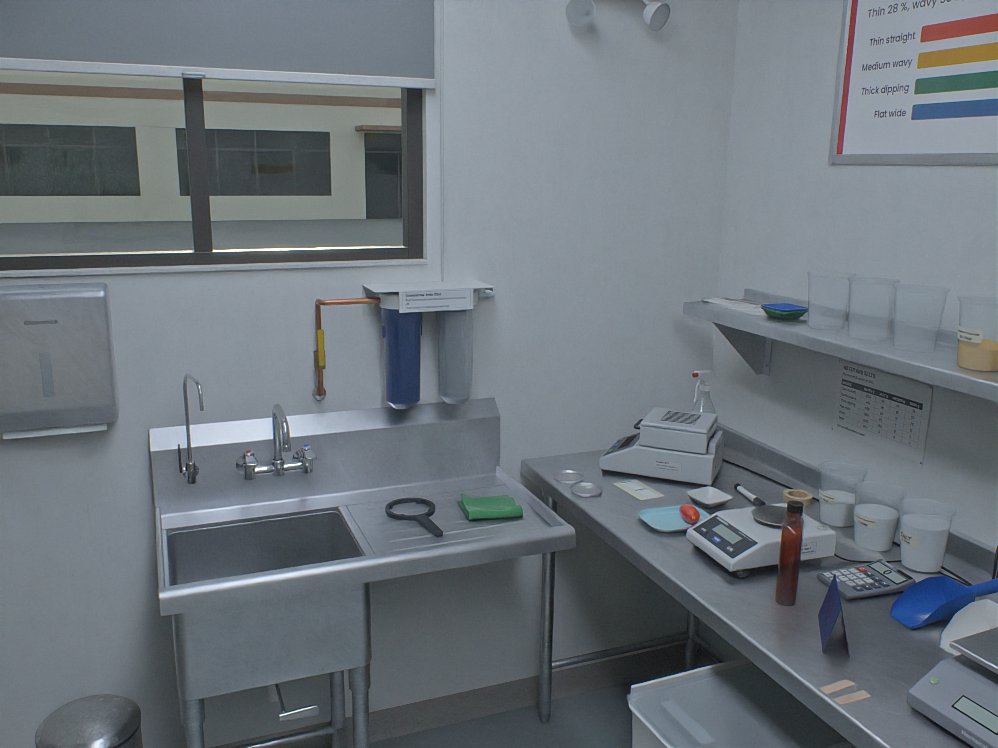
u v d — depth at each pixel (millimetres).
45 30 1986
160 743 2486
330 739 2683
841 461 2388
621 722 2843
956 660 1478
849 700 1483
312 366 2406
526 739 2753
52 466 2214
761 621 1740
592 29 2490
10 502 2197
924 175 2065
